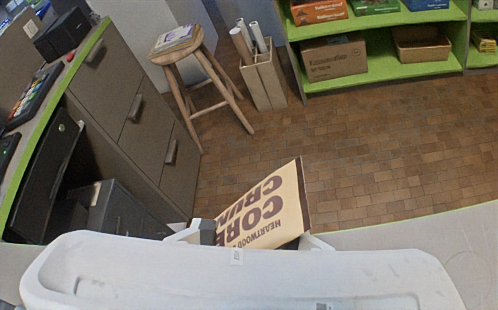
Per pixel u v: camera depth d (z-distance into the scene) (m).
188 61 2.092
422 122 1.481
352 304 0.116
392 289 0.121
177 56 1.349
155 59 1.399
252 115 1.879
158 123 1.401
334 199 1.407
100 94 1.028
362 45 1.517
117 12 1.743
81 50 0.936
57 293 0.089
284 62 2.088
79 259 0.125
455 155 1.314
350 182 1.430
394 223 0.305
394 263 0.140
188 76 2.199
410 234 0.292
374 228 0.310
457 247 0.264
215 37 2.501
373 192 1.363
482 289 0.229
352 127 1.605
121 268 0.125
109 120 1.066
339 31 1.394
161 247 0.145
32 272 0.099
